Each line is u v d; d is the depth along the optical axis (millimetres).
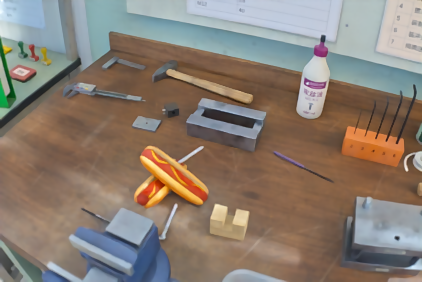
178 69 1061
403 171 734
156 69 1055
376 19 792
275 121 876
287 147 798
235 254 559
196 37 1033
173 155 758
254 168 738
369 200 547
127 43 1108
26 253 506
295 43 897
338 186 699
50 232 553
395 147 730
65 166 698
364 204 553
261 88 998
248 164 748
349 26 825
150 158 617
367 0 778
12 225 548
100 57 1100
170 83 995
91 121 833
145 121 839
